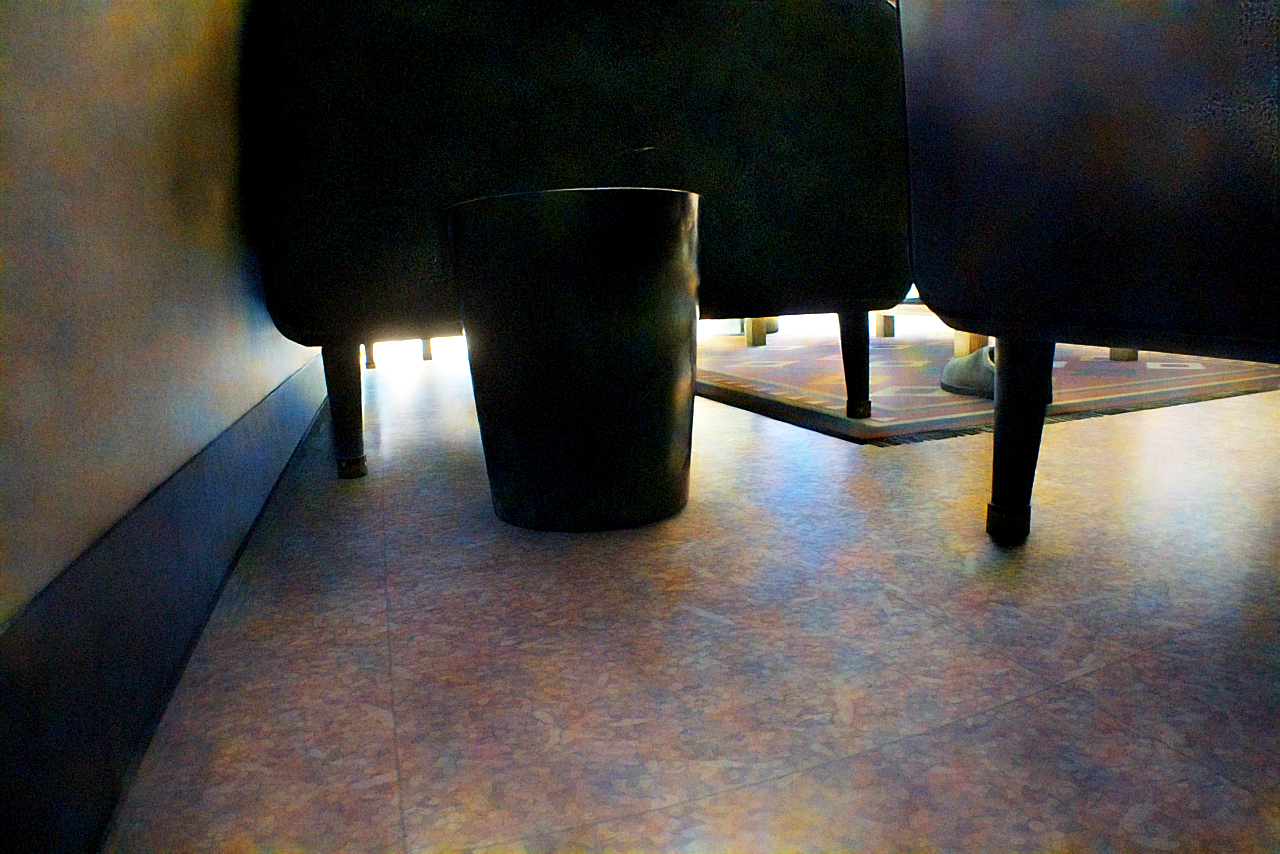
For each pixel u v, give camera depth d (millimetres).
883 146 996
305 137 777
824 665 401
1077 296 437
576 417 627
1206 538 531
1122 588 460
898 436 967
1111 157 388
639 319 622
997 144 472
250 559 604
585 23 849
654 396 646
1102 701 334
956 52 492
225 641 447
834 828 271
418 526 689
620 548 610
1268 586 432
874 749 320
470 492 804
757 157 944
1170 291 370
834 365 1800
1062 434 942
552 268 598
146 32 424
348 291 815
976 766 299
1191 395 1165
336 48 768
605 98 871
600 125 874
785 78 937
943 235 541
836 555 568
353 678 404
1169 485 680
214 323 626
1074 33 397
